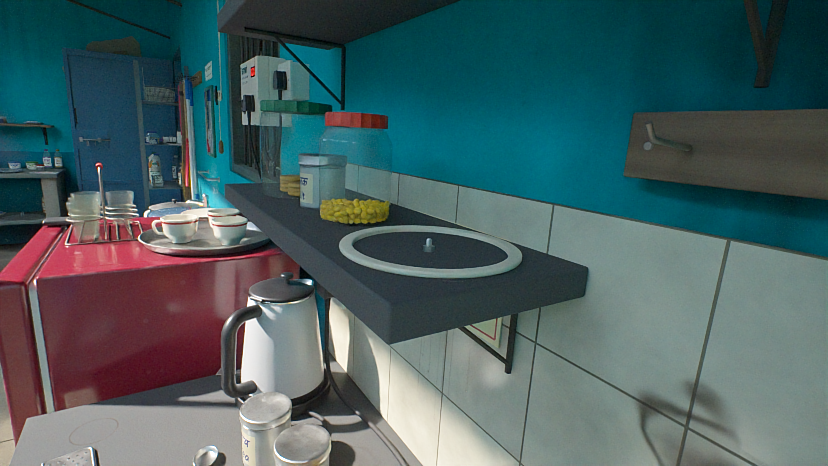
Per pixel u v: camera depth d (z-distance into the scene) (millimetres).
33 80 4172
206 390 822
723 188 298
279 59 1083
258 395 671
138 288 825
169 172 4696
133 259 863
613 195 369
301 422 747
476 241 455
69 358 789
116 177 4462
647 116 316
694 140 290
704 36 302
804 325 260
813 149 239
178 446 676
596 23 371
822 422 256
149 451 662
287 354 746
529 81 439
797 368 265
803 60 257
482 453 536
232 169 2002
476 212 512
